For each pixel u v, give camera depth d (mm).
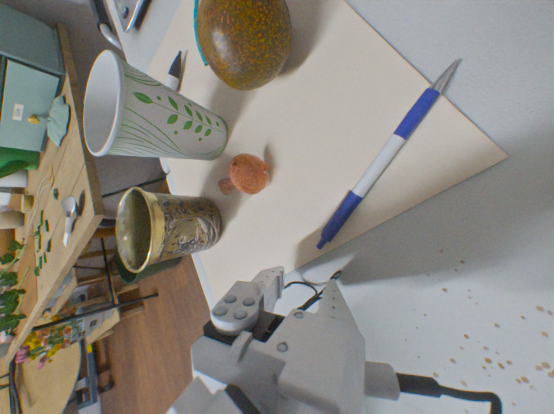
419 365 136
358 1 163
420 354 136
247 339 89
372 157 154
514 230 114
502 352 116
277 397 69
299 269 187
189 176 283
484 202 120
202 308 1422
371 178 145
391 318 145
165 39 329
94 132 195
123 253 209
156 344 1755
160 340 1721
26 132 679
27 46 574
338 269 167
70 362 2249
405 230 142
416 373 137
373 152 153
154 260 188
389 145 139
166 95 180
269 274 162
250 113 223
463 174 125
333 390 66
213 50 153
